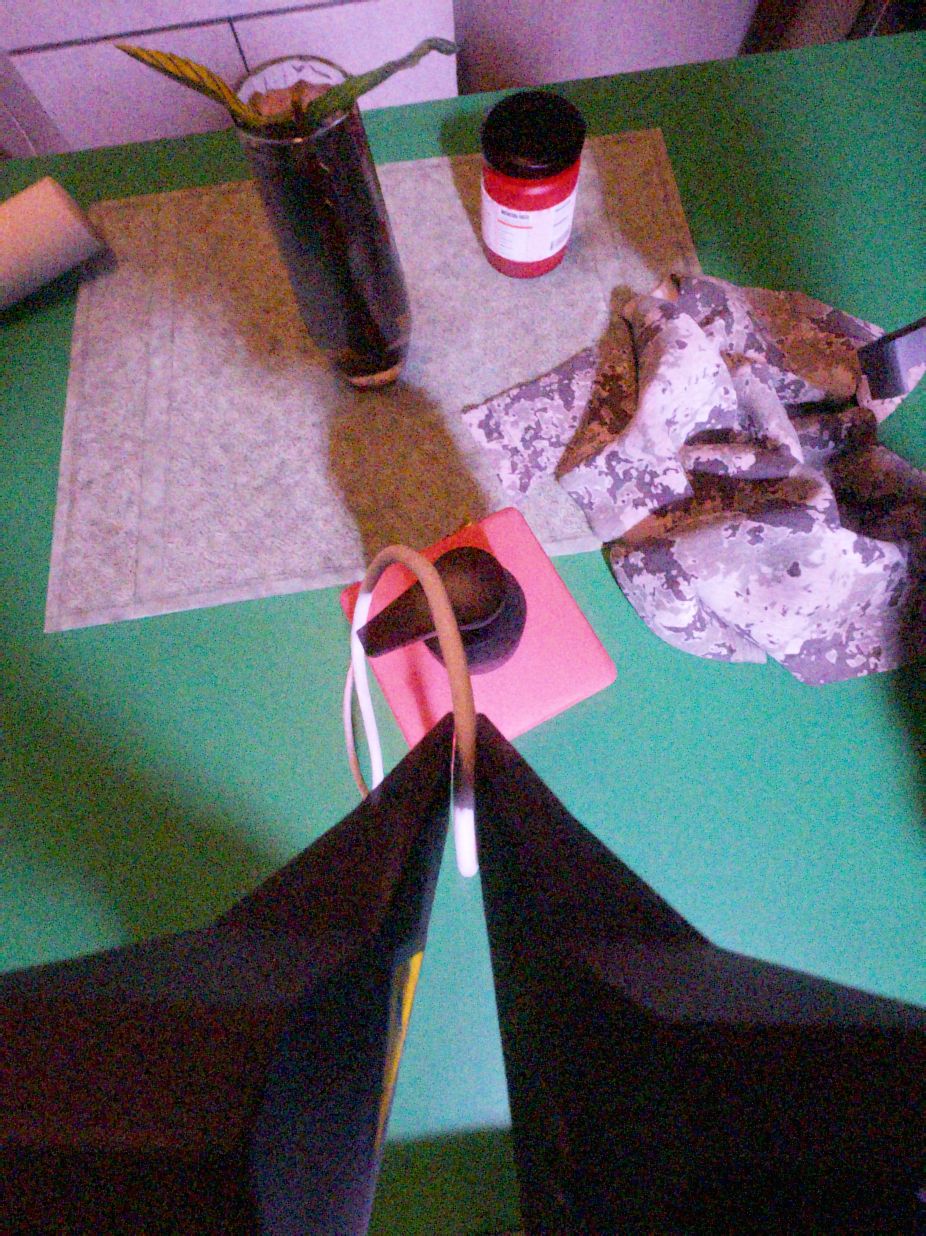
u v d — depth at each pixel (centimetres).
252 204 40.2
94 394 35.9
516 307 36.5
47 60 54.9
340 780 28.6
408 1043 25.2
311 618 31.2
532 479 32.3
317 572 31.6
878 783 27.5
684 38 92.1
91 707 30.3
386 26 56.4
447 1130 24.2
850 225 37.9
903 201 38.3
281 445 34.2
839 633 28.2
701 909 26.2
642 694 29.3
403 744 29.0
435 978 25.9
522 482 32.3
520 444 33.0
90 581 32.1
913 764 27.7
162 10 52.7
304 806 28.3
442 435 33.9
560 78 94.9
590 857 6.1
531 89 43.1
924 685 28.8
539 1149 5.2
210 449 34.3
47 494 34.3
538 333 35.9
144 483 33.8
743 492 28.9
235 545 32.3
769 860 26.7
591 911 5.2
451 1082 24.7
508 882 6.6
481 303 36.8
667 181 39.2
